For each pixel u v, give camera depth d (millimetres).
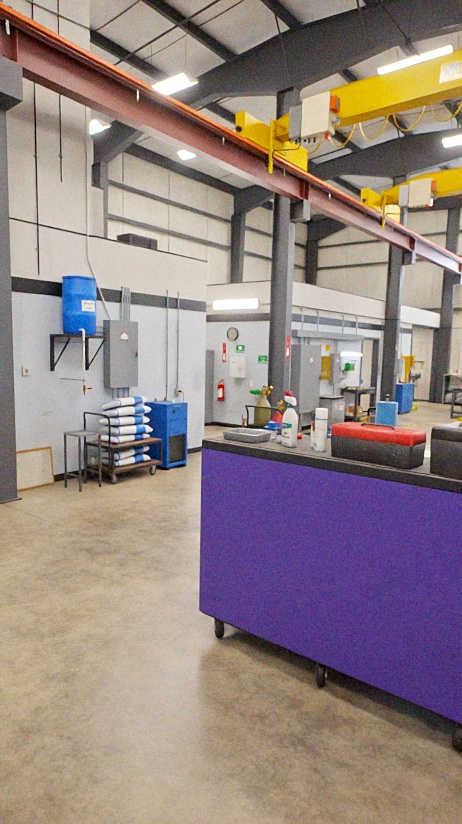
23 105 6216
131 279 7751
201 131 7756
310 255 22566
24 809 2074
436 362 19542
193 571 4318
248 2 9411
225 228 18452
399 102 7704
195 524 5473
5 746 2395
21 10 6091
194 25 9986
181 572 4293
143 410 7352
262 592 3014
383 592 2555
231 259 18600
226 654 3155
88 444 7137
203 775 2258
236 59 10710
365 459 2609
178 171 16267
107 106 6317
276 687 2857
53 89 5918
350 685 2889
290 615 2907
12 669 2962
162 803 2115
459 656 2356
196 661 3077
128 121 6707
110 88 6438
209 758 2352
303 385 11494
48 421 6883
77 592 3904
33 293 6532
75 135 6796
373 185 18888
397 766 2332
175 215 16456
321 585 2768
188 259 8658
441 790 2210
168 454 7823
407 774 2289
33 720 2564
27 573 4208
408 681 2515
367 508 2569
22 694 2753
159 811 2078
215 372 12456
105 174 13557
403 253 14929
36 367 6672
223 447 3102
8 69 5327
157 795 2152
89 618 3535
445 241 19050
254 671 2994
